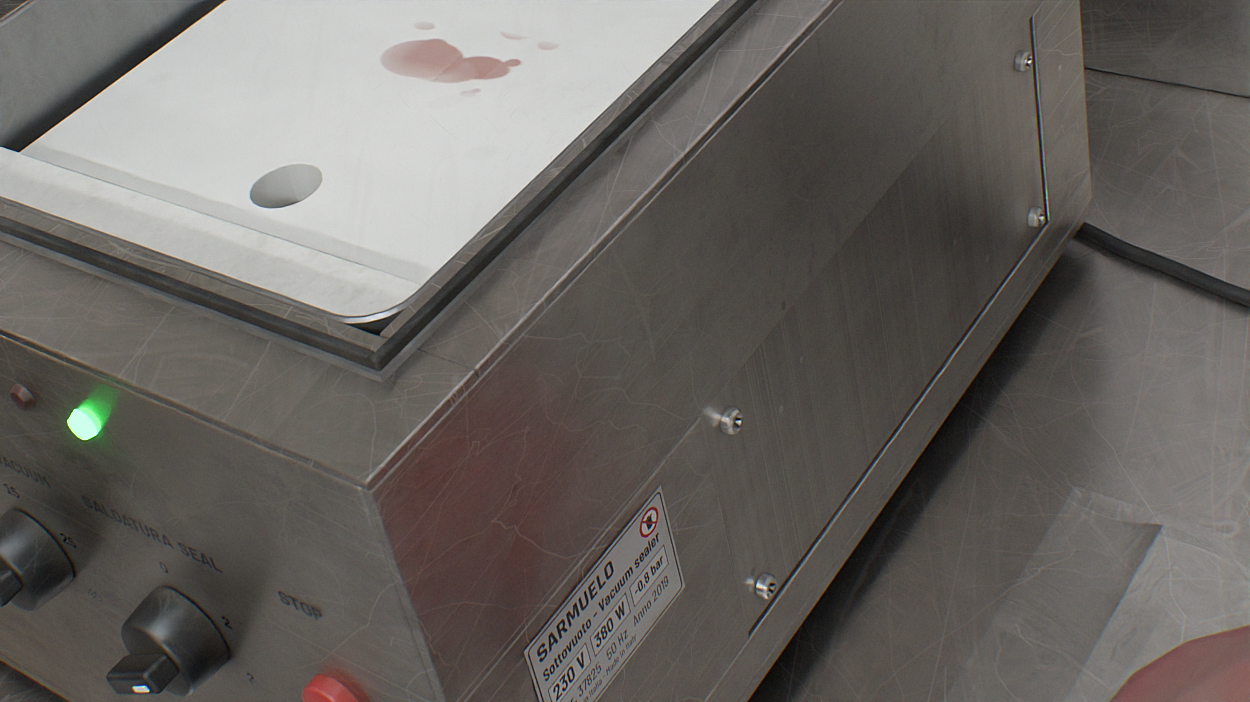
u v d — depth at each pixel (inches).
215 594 23.08
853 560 29.19
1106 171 35.94
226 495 21.19
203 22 32.31
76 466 23.53
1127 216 34.70
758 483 25.79
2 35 29.62
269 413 20.11
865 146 26.36
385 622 20.48
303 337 20.79
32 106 30.34
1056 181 32.44
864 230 26.96
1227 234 33.69
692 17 28.96
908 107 27.23
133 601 25.02
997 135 30.16
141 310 22.20
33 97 30.32
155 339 21.66
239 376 20.75
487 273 21.26
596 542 22.63
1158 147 36.22
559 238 21.64
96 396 21.88
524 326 20.56
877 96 26.36
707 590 25.07
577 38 29.17
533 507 21.37
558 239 21.63
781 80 24.10
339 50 30.46
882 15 26.02
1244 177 34.92
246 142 28.66
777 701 27.26
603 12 29.67
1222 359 31.12
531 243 21.67
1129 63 38.12
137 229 25.95
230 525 21.59
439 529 20.01
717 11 25.18
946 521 29.45
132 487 22.78
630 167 22.54
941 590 28.33
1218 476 29.04
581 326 21.46
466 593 20.63
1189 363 31.21
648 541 23.55
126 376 21.19
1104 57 38.42
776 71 23.97
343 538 19.94
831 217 25.93
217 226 25.59
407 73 29.37
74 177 27.49
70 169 27.75
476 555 20.64
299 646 22.36
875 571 28.91
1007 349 32.41
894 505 29.96
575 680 22.77
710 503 24.68
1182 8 36.63
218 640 23.60
